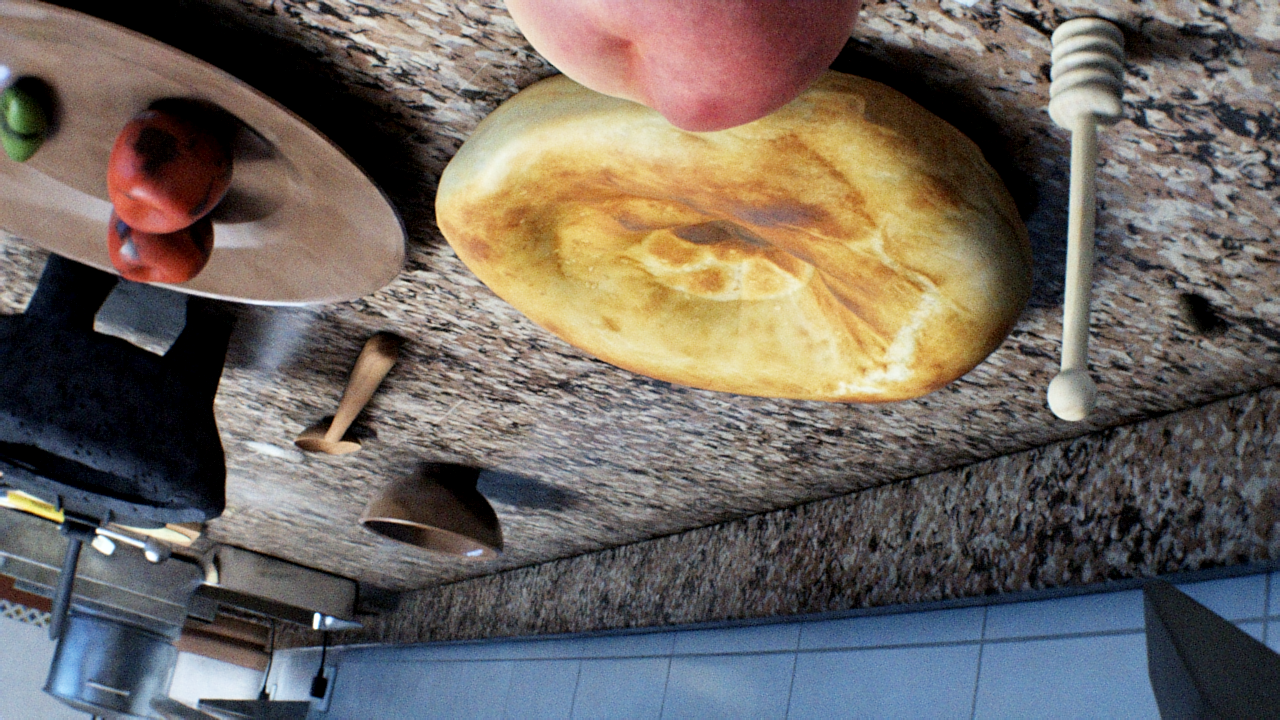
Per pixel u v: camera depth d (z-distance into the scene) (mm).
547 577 1308
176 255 529
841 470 783
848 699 790
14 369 641
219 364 762
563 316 507
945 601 701
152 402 669
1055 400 296
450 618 1595
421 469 996
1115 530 587
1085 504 613
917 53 358
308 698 2455
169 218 474
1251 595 525
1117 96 321
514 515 1126
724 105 263
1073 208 313
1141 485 580
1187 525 545
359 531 1401
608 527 1092
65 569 1497
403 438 933
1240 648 71
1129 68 341
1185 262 440
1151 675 87
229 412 974
